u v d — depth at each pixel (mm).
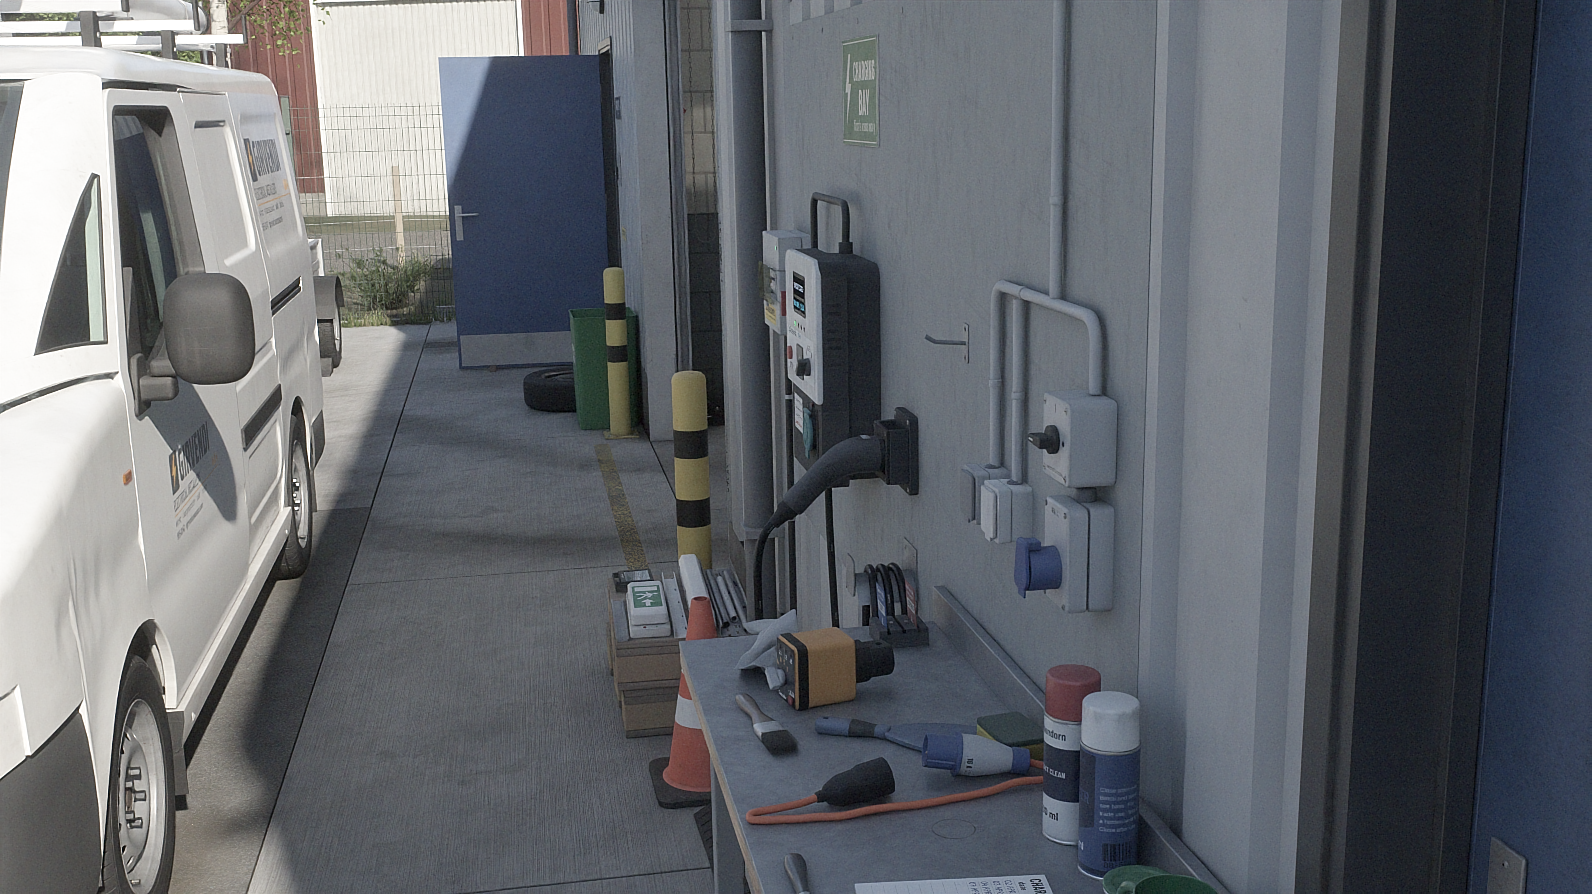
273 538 5155
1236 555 1511
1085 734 1694
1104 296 1804
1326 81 1337
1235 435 1498
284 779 4137
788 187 3809
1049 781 1793
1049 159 1959
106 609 3050
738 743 2102
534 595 5658
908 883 1703
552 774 4131
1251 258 1444
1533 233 1210
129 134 4365
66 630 2798
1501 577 1276
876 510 3039
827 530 3207
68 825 2761
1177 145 1611
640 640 4294
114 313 3323
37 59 3640
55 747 2726
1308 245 1381
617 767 4166
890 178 2771
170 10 5576
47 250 3202
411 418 8983
